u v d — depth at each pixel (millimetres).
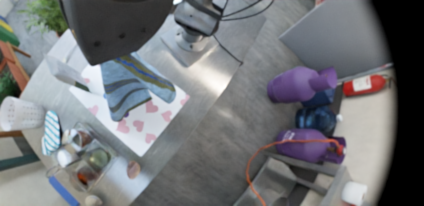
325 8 535
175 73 410
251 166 1068
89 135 374
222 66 410
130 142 389
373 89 386
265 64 1173
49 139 370
